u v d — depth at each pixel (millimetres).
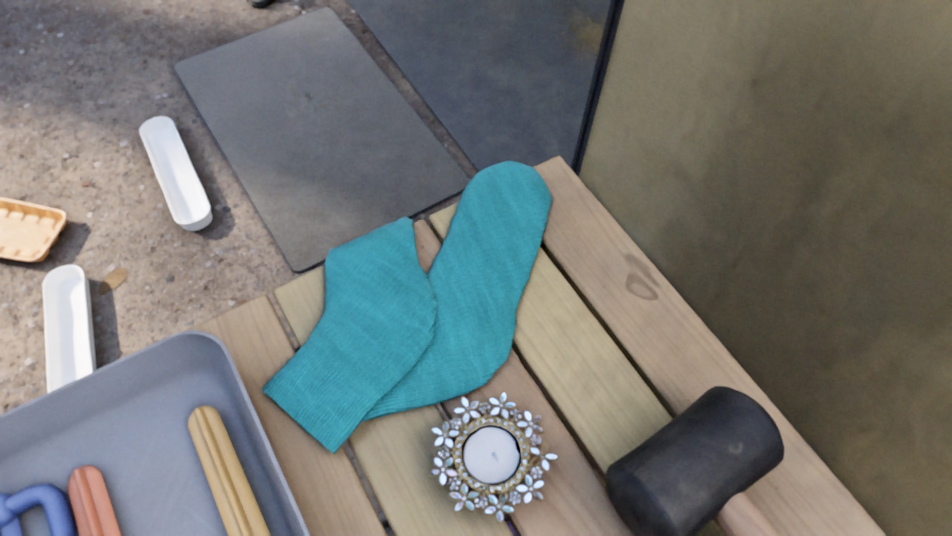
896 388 741
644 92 906
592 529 412
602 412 452
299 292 496
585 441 442
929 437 731
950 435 704
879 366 750
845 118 651
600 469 435
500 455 422
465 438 420
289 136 1489
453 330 472
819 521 417
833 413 859
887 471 814
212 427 426
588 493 424
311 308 489
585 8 1746
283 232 1352
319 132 1497
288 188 1412
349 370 447
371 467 430
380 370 447
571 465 433
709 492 372
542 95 1575
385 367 449
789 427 449
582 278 508
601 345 479
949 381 682
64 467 422
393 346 457
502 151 1481
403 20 1706
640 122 950
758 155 778
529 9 1739
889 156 629
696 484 370
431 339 464
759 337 923
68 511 398
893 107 603
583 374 466
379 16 1712
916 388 717
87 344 1184
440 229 529
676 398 458
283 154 1461
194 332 434
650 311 494
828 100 657
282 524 404
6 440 412
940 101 562
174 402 446
